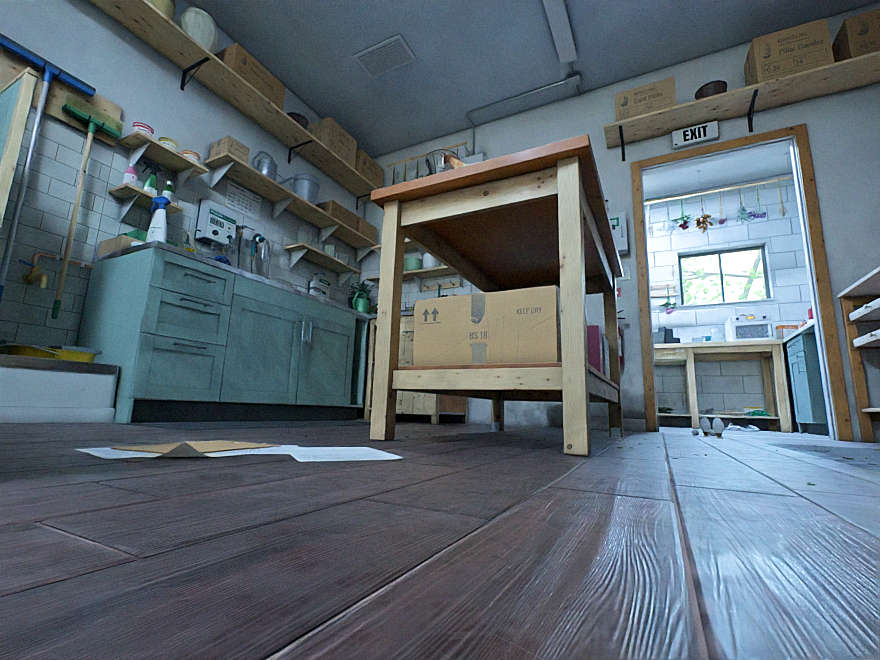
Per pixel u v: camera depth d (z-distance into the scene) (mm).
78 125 2330
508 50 3307
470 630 202
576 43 3225
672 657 185
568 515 439
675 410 4929
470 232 1737
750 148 3056
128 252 2190
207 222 2891
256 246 3255
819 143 2846
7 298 2047
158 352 2064
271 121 3411
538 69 3480
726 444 1784
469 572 275
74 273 2292
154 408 2077
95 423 1829
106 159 2460
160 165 2741
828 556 332
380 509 438
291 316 2827
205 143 3033
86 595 225
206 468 675
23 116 1676
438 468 762
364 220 4280
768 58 2819
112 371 1952
